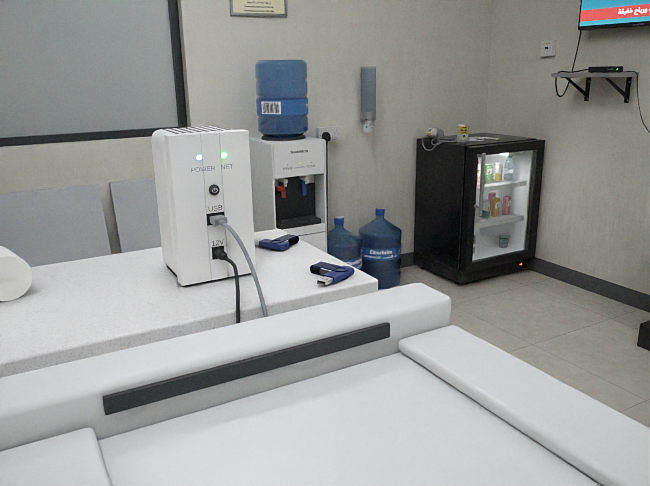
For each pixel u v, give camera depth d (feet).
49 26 9.197
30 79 9.244
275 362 1.418
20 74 9.162
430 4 12.117
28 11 9.014
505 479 1.107
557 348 9.521
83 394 1.223
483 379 1.385
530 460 1.159
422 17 12.099
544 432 1.187
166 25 10.030
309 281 2.244
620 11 10.054
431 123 12.862
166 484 1.109
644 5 9.682
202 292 2.152
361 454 1.185
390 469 1.140
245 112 10.748
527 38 12.247
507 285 12.257
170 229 2.210
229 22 10.217
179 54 10.130
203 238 2.184
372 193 12.548
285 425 1.285
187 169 2.092
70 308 2.028
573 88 11.478
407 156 12.762
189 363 1.329
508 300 11.481
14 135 9.322
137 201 9.946
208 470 1.146
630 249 10.949
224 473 1.136
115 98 9.915
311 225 10.361
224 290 2.168
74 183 9.625
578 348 9.509
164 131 2.195
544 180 12.426
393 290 1.724
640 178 10.566
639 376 8.633
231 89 10.519
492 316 10.767
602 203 11.311
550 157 12.202
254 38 10.499
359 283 2.220
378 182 12.555
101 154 9.719
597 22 10.453
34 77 9.264
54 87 9.433
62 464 1.111
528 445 1.204
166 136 2.052
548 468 1.135
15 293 2.108
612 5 10.162
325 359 1.506
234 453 1.195
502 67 12.949
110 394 1.247
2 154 9.026
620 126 10.747
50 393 1.205
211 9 10.017
